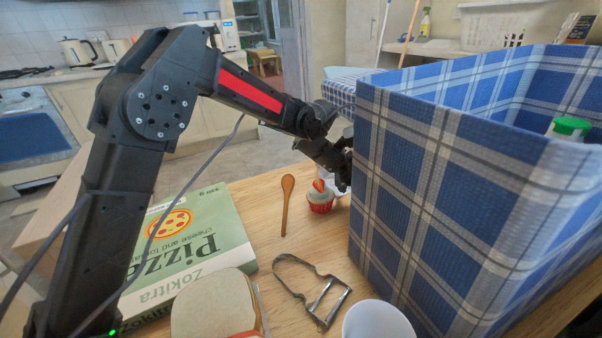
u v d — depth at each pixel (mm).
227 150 2503
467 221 195
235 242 455
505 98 452
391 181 270
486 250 187
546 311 351
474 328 227
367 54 2242
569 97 400
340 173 510
